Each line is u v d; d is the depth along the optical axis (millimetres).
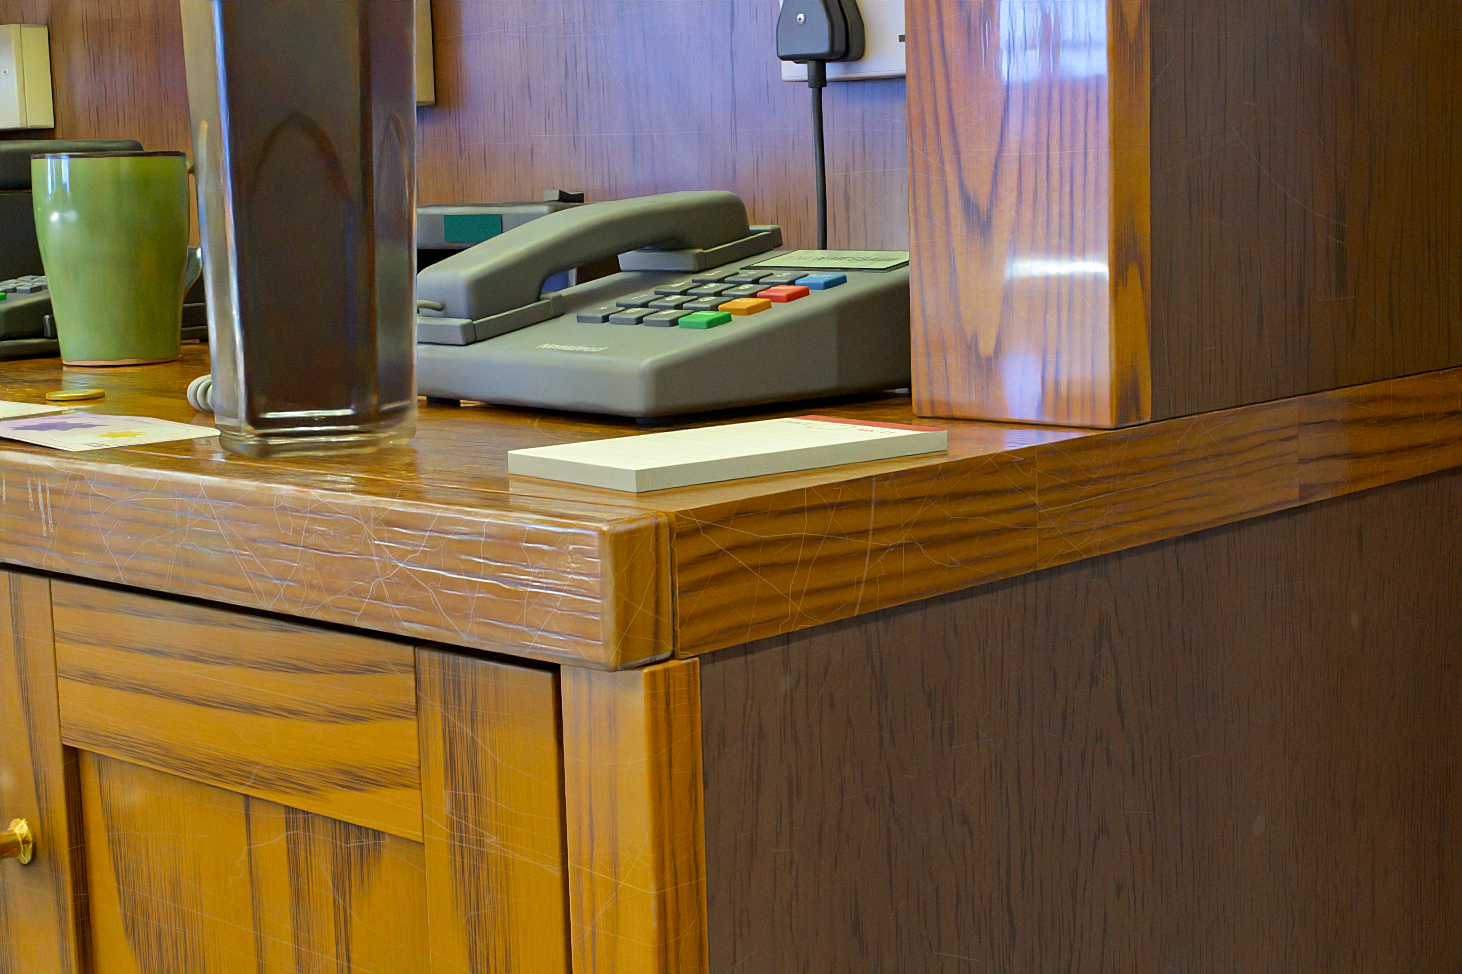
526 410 1035
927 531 815
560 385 982
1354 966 1073
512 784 769
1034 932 884
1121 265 890
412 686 800
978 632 844
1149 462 914
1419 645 1097
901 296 1029
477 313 1051
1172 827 950
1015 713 864
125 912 961
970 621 840
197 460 887
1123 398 898
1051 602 876
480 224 1390
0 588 984
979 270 929
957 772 841
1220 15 934
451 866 797
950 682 834
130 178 1328
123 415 1066
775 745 767
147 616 909
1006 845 866
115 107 1911
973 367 937
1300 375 1001
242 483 828
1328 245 1010
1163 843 946
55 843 978
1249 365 970
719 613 740
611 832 737
